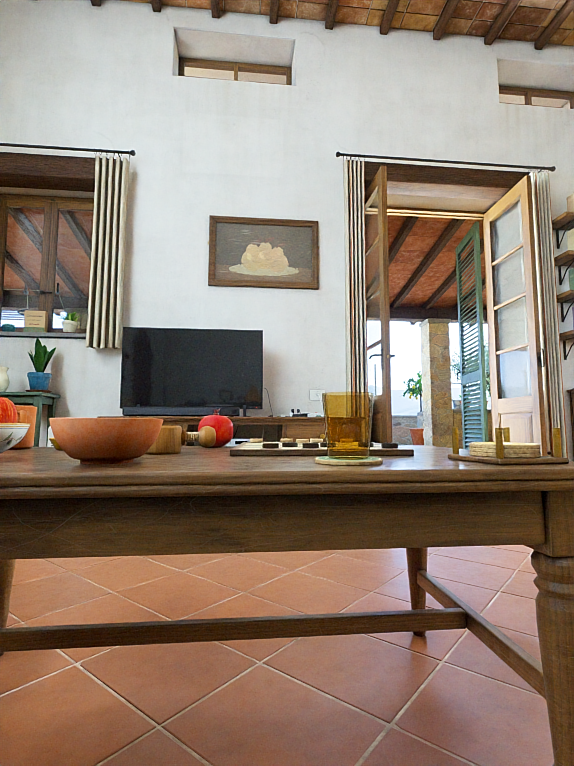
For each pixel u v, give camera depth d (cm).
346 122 354.3
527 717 73.7
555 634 55.5
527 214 337.2
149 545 50.8
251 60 378.5
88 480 46.8
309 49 357.4
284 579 139.7
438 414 687.2
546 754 65.4
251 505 52.5
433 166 358.1
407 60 365.9
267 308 332.0
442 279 635.4
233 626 75.1
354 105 356.6
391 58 364.5
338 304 338.3
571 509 55.9
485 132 366.9
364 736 69.3
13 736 69.0
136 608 117.3
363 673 86.7
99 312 307.1
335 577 141.7
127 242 325.8
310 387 329.5
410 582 103.7
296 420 276.4
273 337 330.3
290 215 341.4
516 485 51.8
